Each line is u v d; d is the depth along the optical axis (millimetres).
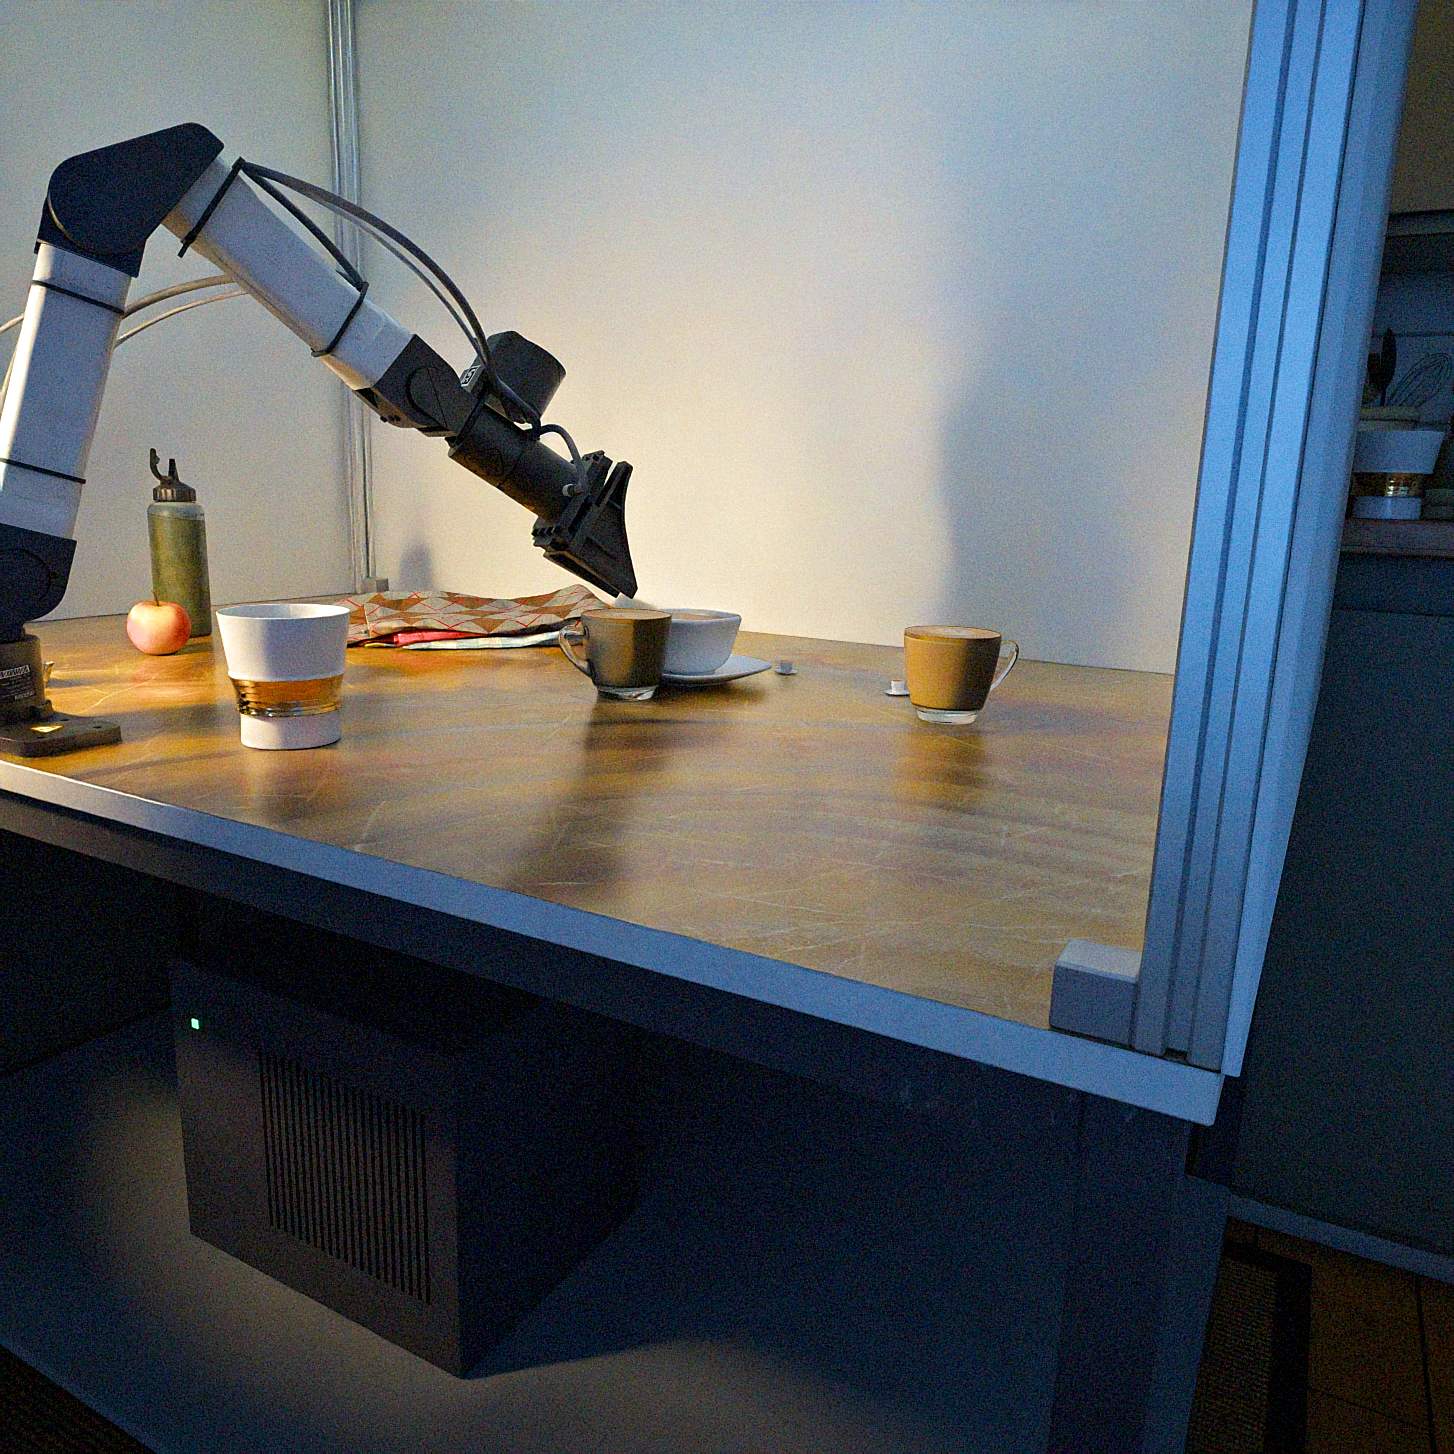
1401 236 1538
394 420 938
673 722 914
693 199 1418
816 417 1387
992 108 1224
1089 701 1062
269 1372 956
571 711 945
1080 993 405
